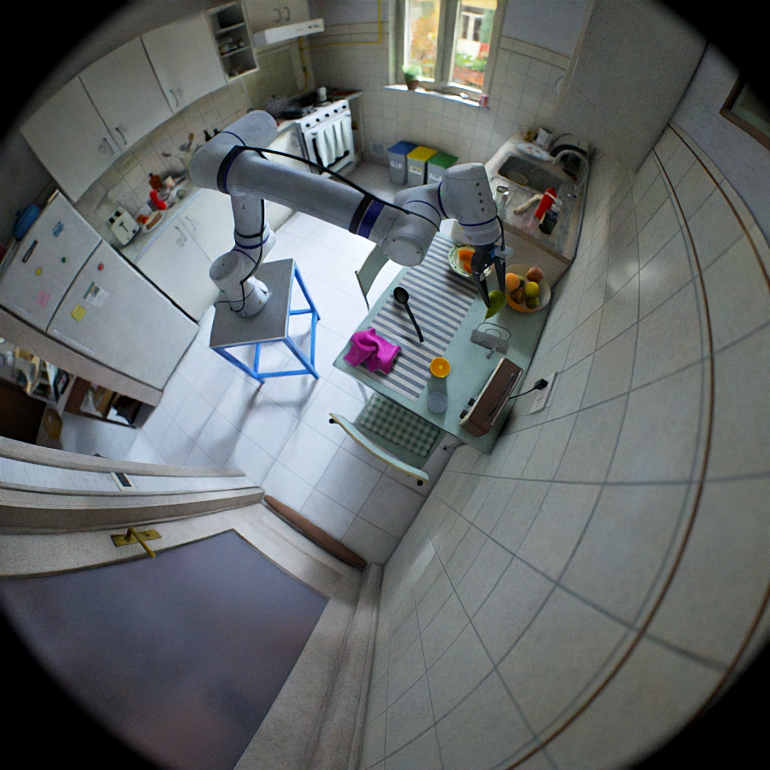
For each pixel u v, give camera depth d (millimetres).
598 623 154
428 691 269
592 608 177
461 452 1422
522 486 554
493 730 117
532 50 807
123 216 965
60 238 528
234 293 1042
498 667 216
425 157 1987
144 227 1123
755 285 109
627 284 462
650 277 369
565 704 95
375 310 1081
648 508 196
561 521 346
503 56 957
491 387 843
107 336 1075
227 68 943
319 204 520
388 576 1157
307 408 1722
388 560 1421
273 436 1663
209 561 715
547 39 668
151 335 1424
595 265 713
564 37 586
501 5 563
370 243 2126
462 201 546
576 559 260
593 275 704
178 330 1648
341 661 549
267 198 527
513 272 1098
